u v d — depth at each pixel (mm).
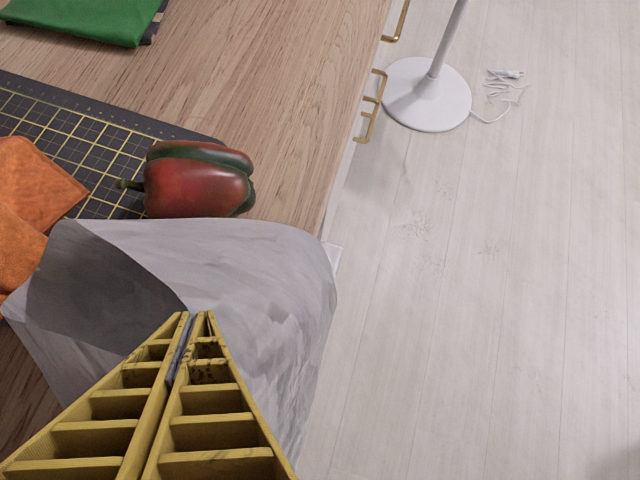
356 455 1102
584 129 1615
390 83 1591
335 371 1182
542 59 1747
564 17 1868
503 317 1286
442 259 1346
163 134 421
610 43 1827
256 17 501
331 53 488
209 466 86
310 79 470
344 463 1092
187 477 87
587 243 1415
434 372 1204
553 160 1542
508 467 1120
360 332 1231
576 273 1367
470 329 1263
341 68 480
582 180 1517
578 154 1563
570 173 1525
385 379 1185
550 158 1544
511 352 1245
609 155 1575
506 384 1207
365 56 491
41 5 469
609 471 1136
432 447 1125
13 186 381
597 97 1689
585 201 1482
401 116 1539
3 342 335
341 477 1078
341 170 838
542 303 1315
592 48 1803
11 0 473
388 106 1554
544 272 1358
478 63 1704
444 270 1331
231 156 351
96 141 411
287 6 513
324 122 448
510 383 1209
